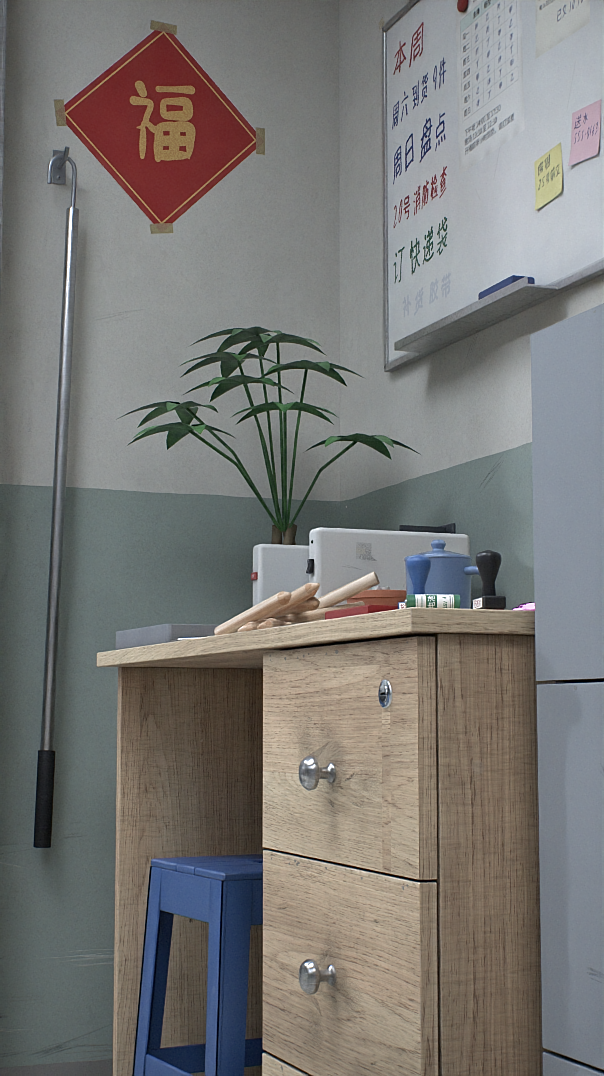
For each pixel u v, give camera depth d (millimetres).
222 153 2993
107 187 2903
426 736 1453
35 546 2785
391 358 2795
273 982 1752
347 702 1599
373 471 2876
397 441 2537
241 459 2945
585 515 1370
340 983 1586
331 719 1635
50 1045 2707
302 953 1680
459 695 1468
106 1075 2733
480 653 1480
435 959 1434
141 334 2898
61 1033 2715
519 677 1493
